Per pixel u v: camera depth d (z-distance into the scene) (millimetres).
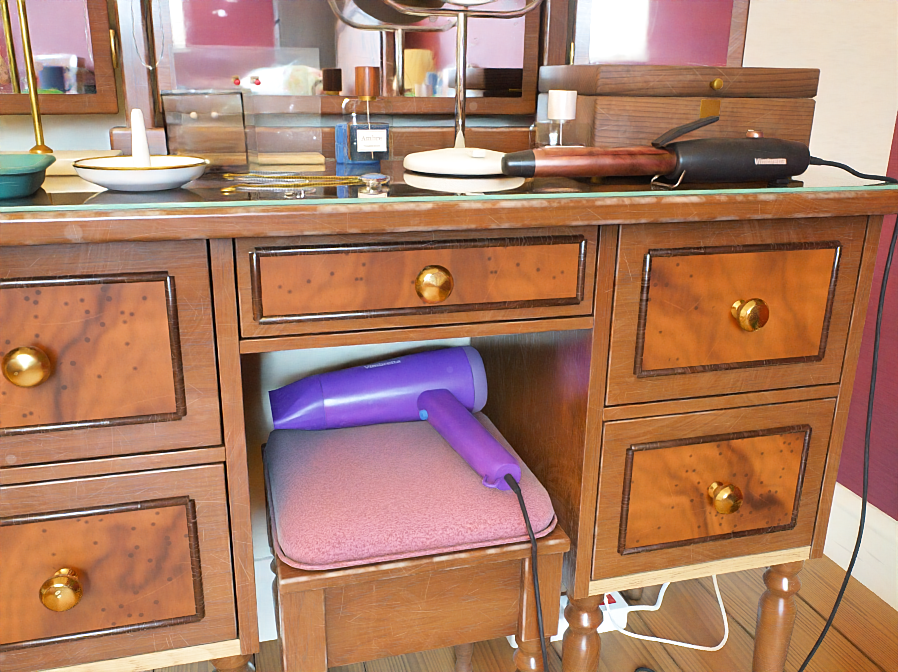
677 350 803
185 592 735
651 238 758
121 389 665
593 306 767
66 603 675
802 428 874
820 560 1472
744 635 1269
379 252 690
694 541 880
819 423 883
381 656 816
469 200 678
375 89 842
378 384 923
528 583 823
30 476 667
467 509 789
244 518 731
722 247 779
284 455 895
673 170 742
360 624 798
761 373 841
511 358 1003
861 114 1265
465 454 841
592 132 793
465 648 1144
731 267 791
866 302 851
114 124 982
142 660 748
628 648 1236
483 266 719
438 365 941
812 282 823
